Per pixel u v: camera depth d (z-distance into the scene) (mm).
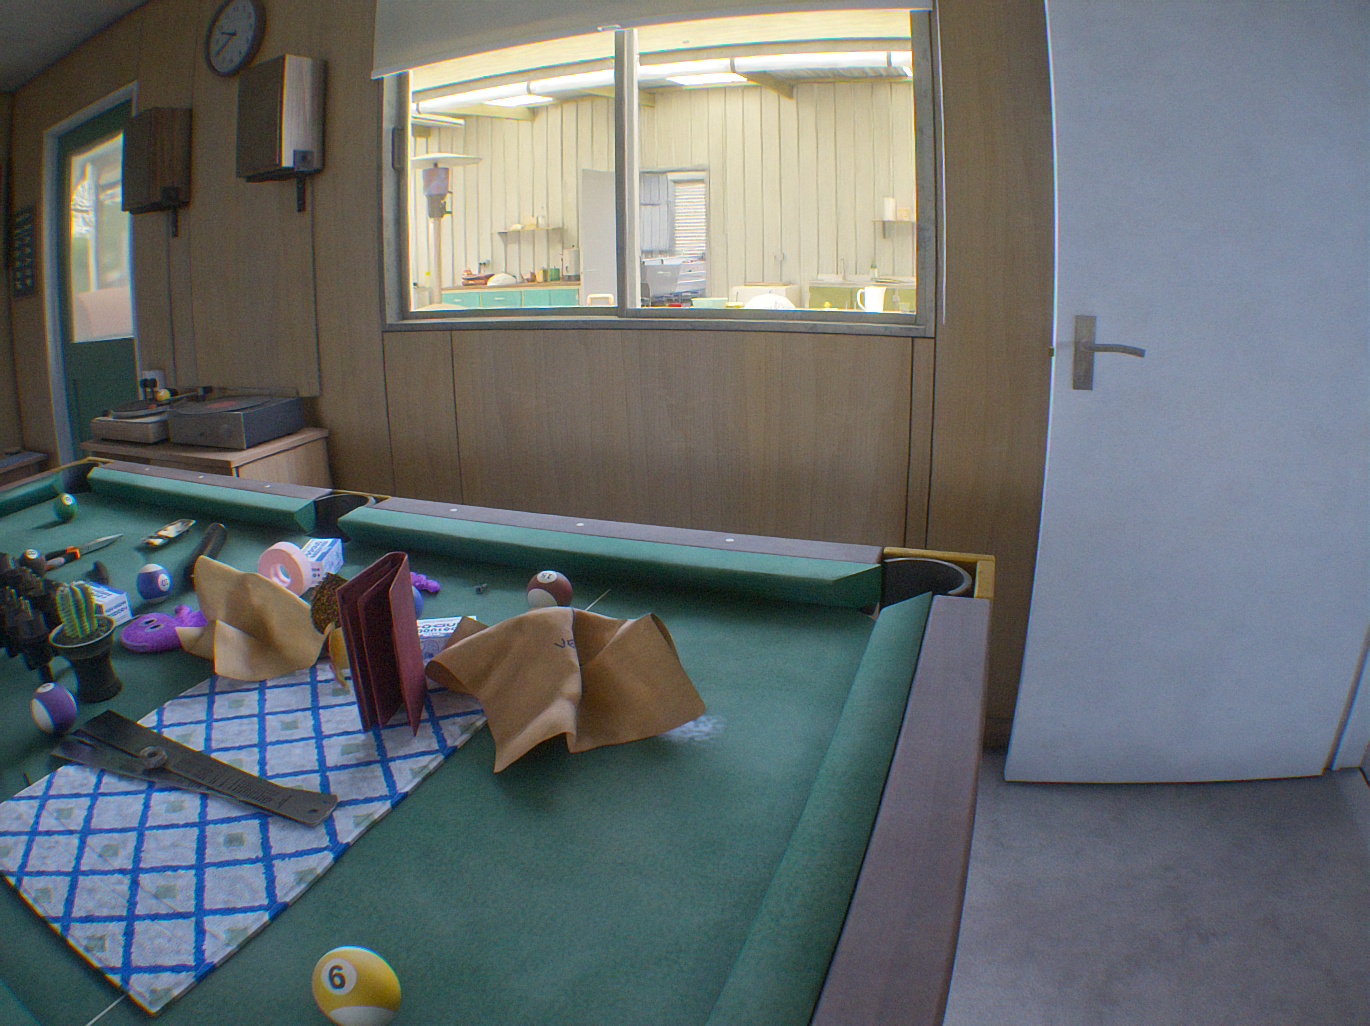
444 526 1090
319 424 2444
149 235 2570
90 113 2644
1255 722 1631
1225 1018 998
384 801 568
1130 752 1731
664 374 2036
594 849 537
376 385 2332
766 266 8534
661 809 584
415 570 1049
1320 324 1404
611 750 662
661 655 703
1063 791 1768
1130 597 1654
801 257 8396
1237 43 1310
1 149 2839
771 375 1951
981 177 1691
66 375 3106
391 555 710
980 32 1605
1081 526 1650
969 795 514
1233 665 1619
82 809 486
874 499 1941
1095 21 1391
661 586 1004
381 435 2367
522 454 2218
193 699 682
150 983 341
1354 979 962
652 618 717
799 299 8492
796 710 722
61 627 662
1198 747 1683
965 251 1743
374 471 2407
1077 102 1448
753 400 1980
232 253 2428
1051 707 1757
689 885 501
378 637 665
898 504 1925
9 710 604
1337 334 1396
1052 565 1685
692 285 12576
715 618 915
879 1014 338
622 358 2061
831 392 1915
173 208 2483
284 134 2033
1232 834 1492
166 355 2657
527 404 2178
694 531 1059
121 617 834
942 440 1858
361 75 2117
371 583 671
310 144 2141
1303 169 1336
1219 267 1447
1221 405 1510
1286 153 1340
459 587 997
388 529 1095
